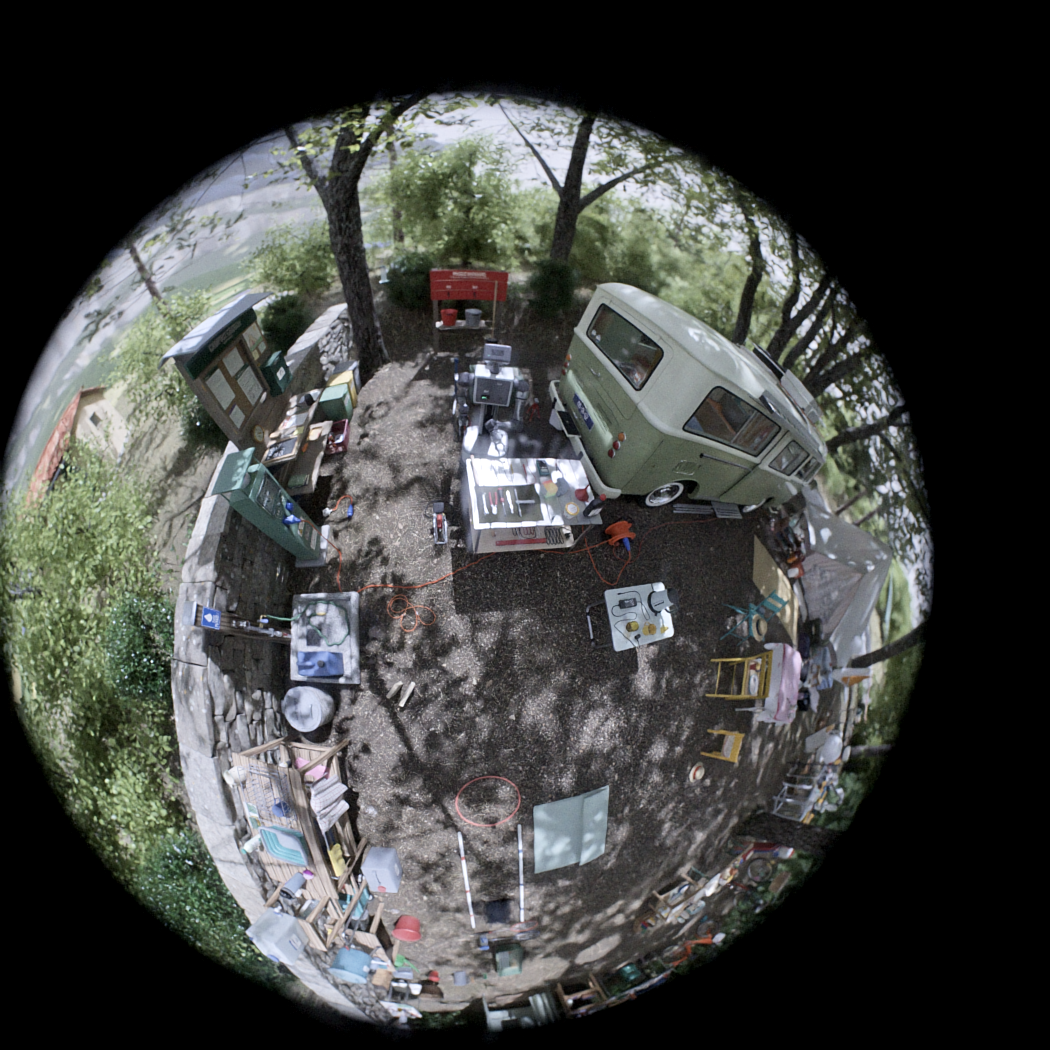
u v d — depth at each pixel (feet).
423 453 8.769
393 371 10.872
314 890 1.902
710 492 6.615
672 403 3.782
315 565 7.105
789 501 9.998
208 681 3.328
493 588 7.159
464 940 2.421
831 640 4.351
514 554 7.520
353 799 4.907
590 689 6.194
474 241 10.774
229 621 3.913
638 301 3.426
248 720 4.128
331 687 6.043
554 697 6.141
